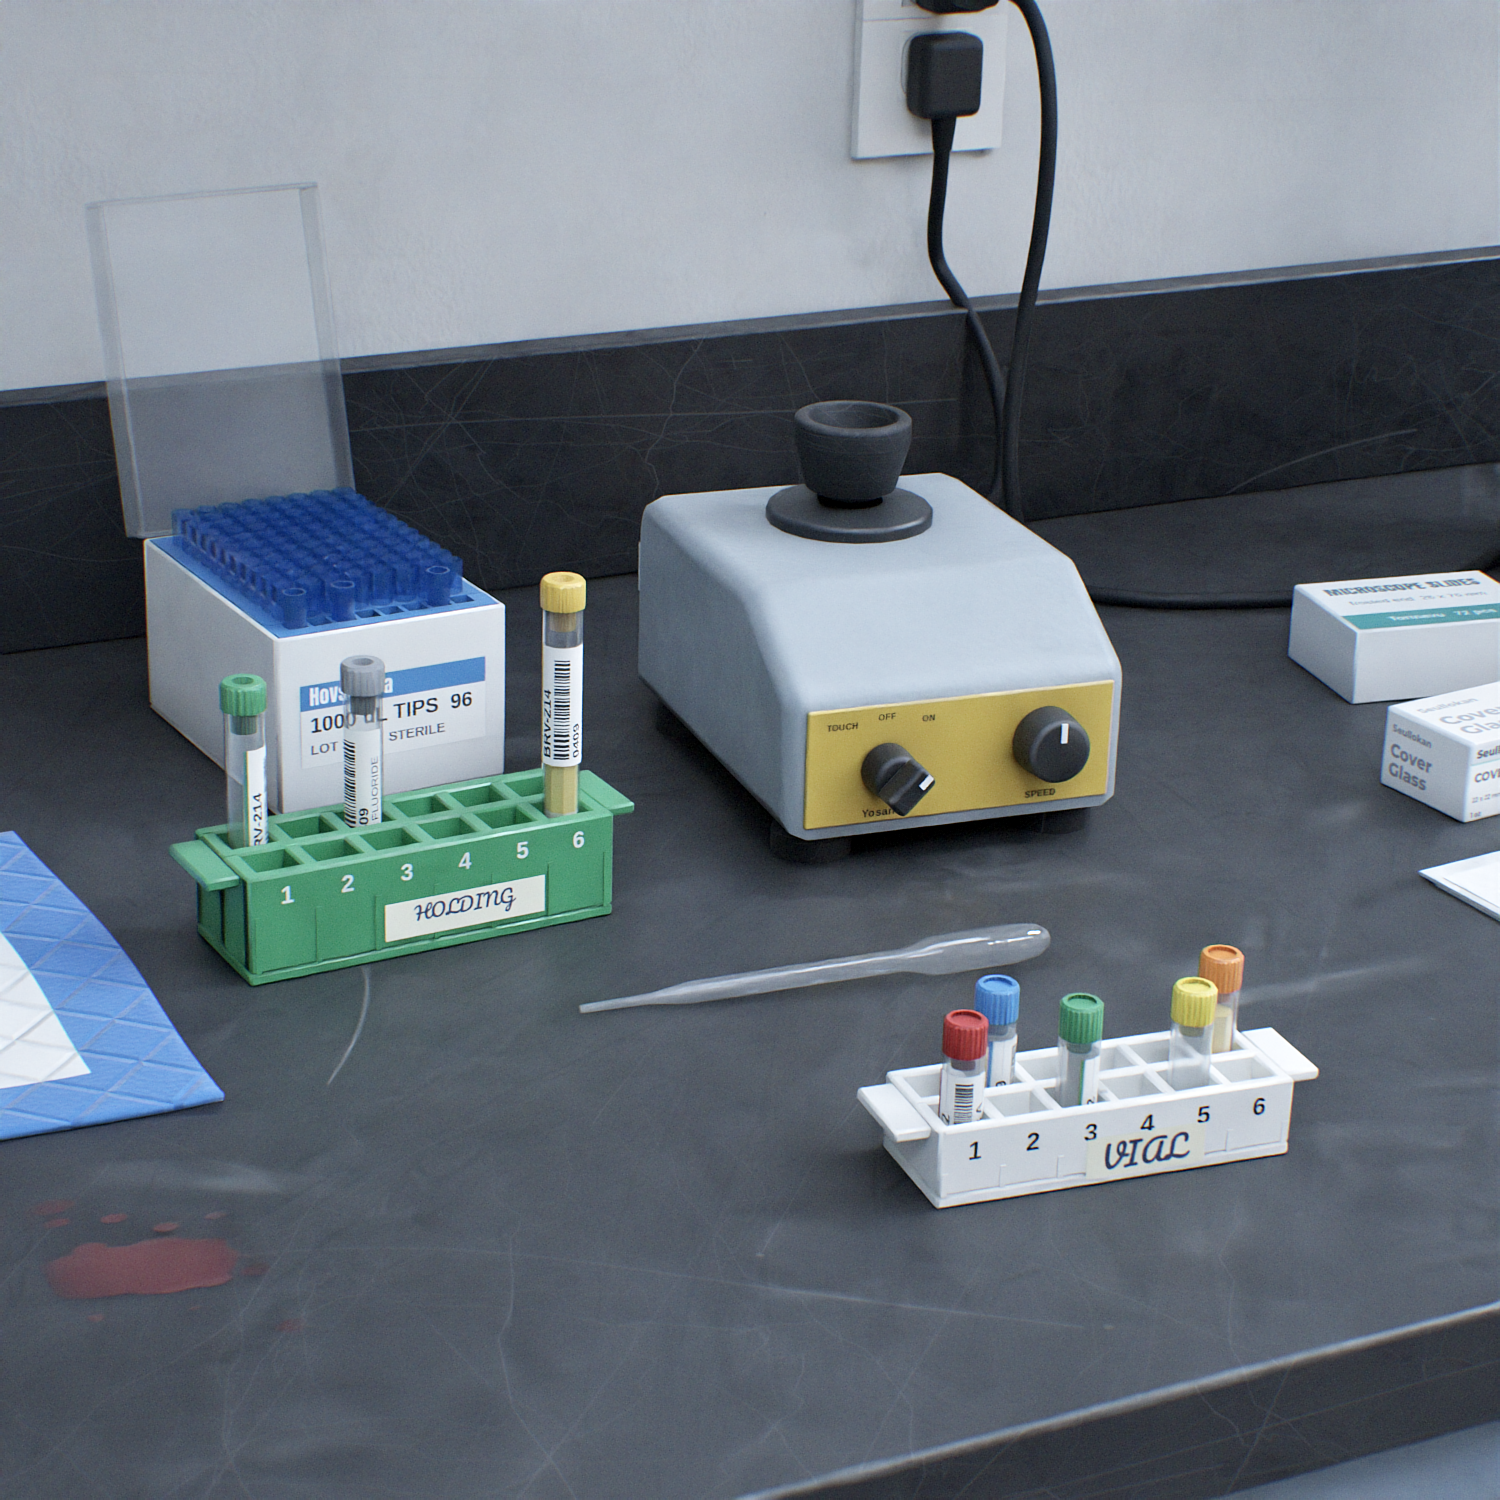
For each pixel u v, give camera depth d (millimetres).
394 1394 860
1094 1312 906
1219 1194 968
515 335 1422
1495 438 1640
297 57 1340
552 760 1110
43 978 1070
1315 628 1357
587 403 1417
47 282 1326
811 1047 1046
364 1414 851
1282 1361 888
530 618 1399
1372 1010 1081
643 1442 843
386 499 1391
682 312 1453
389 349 1399
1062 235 1525
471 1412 853
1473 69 1594
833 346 1460
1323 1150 994
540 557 1432
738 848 1186
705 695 1220
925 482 1287
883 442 1215
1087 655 1183
